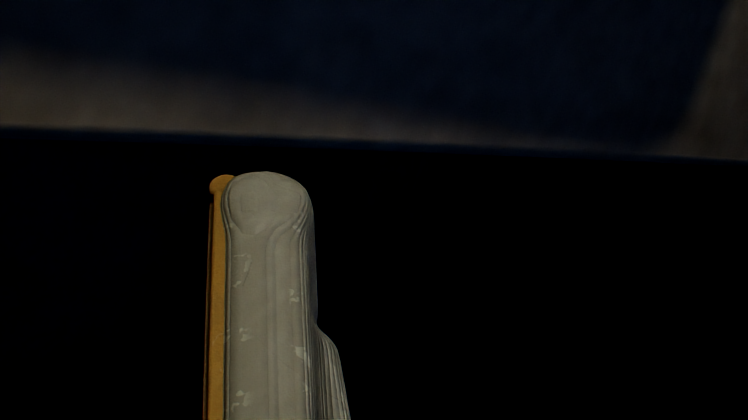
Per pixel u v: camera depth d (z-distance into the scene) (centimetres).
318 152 148.0
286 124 28.1
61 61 23.2
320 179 150.3
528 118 34.3
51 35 22.8
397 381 166.7
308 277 13.0
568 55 34.3
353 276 162.6
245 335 12.0
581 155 37.1
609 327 165.0
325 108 28.7
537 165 175.8
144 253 136.0
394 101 30.2
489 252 181.7
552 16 33.1
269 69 27.0
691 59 39.2
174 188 134.9
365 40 28.6
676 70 38.8
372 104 29.7
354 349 169.7
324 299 160.7
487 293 184.0
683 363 154.8
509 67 32.7
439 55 30.6
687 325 154.4
